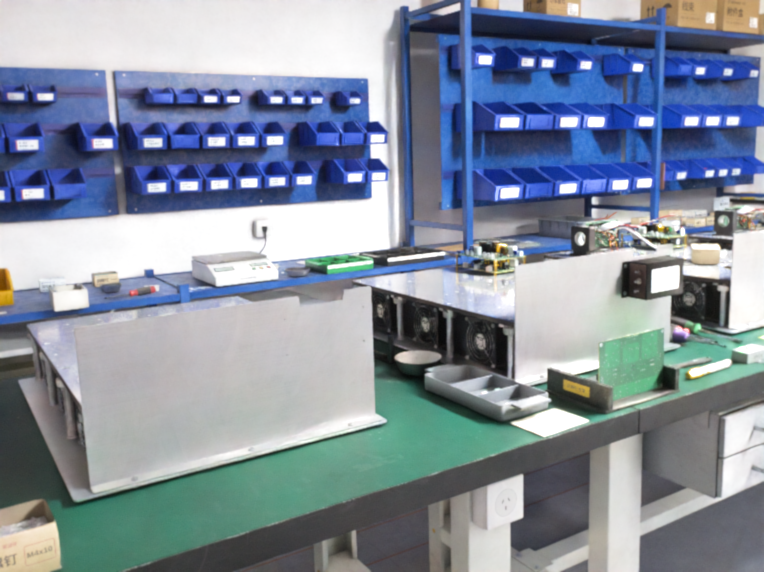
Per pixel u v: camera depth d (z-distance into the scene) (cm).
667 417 128.5
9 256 323.9
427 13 412.3
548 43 427.2
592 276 145.0
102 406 97.6
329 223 406.5
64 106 325.9
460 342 159.8
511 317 140.0
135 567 80.8
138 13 339.4
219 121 363.9
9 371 329.9
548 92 432.1
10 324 309.7
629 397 128.4
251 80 370.0
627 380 128.3
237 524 89.4
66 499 97.6
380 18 407.0
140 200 348.5
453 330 161.5
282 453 110.4
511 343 138.5
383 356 158.2
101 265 345.0
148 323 99.5
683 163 497.0
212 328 104.4
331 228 407.5
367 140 385.7
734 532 236.4
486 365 147.0
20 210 321.9
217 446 107.1
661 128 448.8
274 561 227.8
